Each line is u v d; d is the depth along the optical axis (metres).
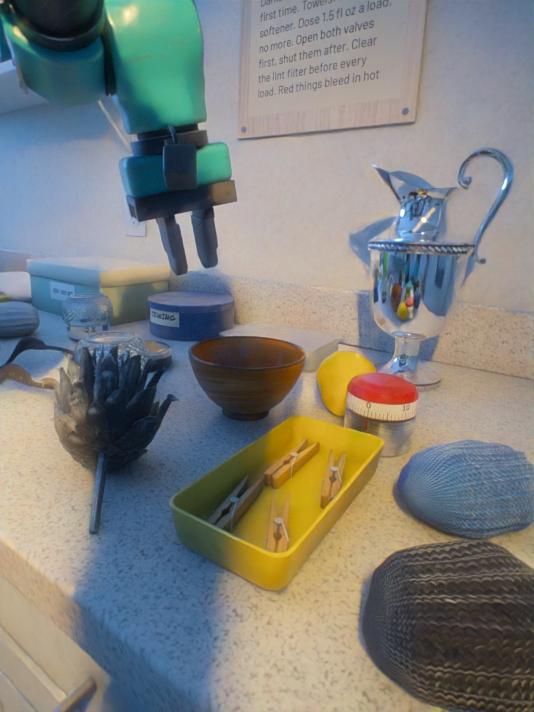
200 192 0.422
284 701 0.198
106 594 0.252
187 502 0.300
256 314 0.863
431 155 0.668
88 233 1.175
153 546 0.289
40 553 0.281
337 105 0.730
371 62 0.688
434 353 0.681
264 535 0.296
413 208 0.535
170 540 0.295
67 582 0.260
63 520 0.312
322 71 0.735
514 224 0.622
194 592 0.255
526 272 0.623
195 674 0.209
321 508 0.325
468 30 0.615
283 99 0.783
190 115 0.389
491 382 0.601
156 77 0.369
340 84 0.721
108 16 0.344
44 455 0.395
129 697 0.295
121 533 0.300
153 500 0.336
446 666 0.180
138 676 0.224
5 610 0.396
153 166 0.399
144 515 0.319
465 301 0.675
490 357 0.637
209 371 0.431
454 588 0.198
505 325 0.620
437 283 0.524
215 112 0.880
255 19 0.789
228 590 0.257
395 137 0.694
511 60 0.593
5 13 0.309
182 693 0.204
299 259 0.826
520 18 0.580
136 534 0.300
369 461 0.339
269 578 0.248
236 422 0.467
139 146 0.400
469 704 0.183
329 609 0.246
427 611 0.192
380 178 0.551
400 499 0.344
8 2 0.300
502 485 0.291
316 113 0.753
